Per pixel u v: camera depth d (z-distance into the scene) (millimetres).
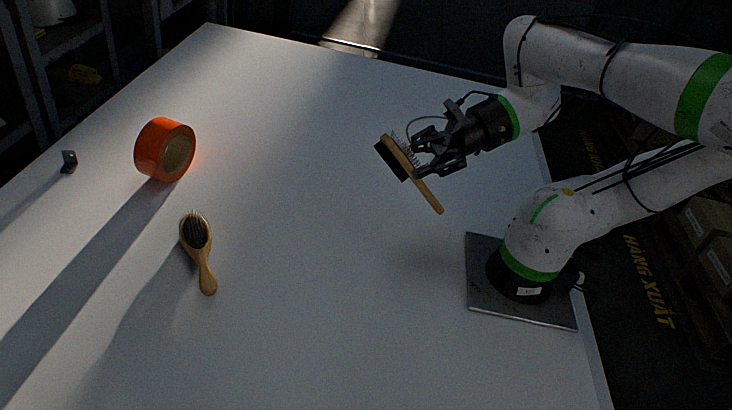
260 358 802
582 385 870
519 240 928
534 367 883
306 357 818
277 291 915
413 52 3925
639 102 678
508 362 882
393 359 845
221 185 1124
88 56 2674
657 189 861
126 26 2981
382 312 921
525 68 865
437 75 1834
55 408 680
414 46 4034
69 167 1076
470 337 911
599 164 3027
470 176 1336
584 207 875
